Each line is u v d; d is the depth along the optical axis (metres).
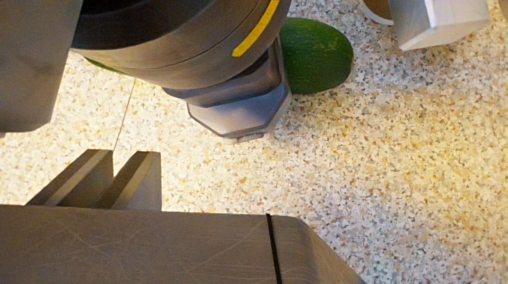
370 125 0.329
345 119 0.329
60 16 0.065
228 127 0.233
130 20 0.110
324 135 0.327
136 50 0.118
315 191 0.320
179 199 0.319
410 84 0.334
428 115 0.330
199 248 0.065
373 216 0.317
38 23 0.060
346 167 0.323
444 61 0.338
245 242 0.067
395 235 0.315
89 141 0.326
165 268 0.061
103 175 0.129
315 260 0.067
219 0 0.113
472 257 0.312
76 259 0.062
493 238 0.315
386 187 0.321
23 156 0.324
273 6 0.149
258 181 0.321
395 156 0.325
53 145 0.325
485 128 0.329
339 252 0.313
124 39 0.113
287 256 0.065
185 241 0.067
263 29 0.154
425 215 0.317
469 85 0.334
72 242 0.065
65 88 0.333
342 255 0.312
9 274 0.058
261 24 0.150
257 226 0.072
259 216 0.074
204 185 0.320
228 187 0.320
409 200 0.319
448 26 0.155
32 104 0.063
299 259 0.065
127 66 0.137
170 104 0.331
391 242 0.314
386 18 0.324
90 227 0.069
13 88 0.058
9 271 0.058
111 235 0.067
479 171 0.323
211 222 0.072
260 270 0.062
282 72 0.230
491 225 0.316
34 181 0.321
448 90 0.334
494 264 0.312
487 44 0.340
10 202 0.318
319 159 0.324
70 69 0.336
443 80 0.335
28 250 0.063
